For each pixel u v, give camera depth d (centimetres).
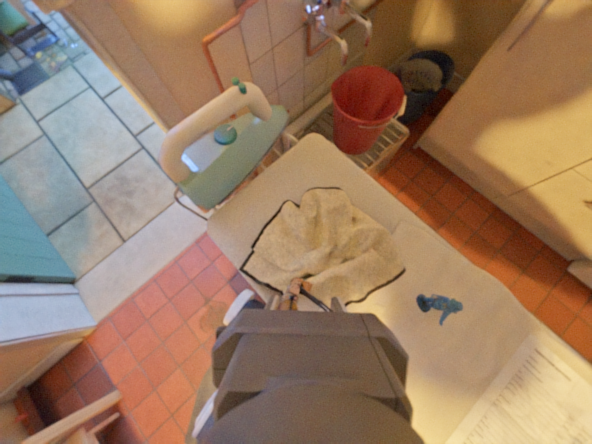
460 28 127.4
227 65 68.1
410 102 127.4
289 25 72.5
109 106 161.7
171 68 57.9
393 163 140.2
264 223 40.5
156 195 140.6
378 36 113.8
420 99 124.7
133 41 47.9
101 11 41.7
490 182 116.7
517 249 123.2
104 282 127.7
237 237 40.1
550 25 68.0
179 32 53.6
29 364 105.1
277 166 43.5
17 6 163.7
